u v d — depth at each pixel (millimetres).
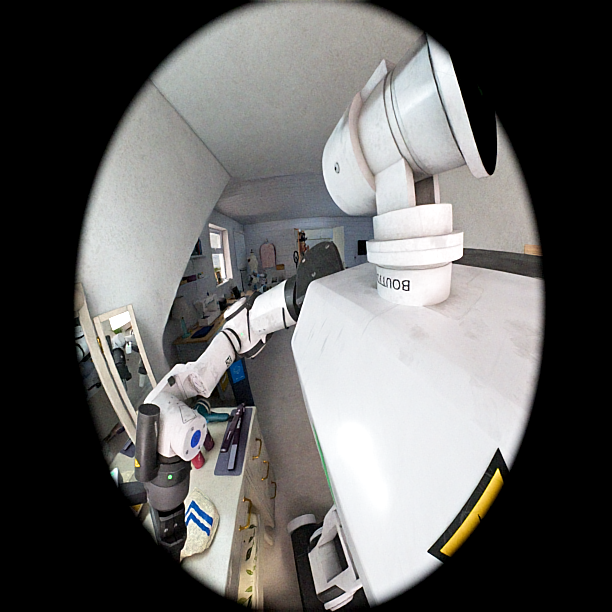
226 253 3324
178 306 1368
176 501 145
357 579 157
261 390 1850
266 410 1577
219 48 336
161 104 405
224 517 309
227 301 2754
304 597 330
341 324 91
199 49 306
